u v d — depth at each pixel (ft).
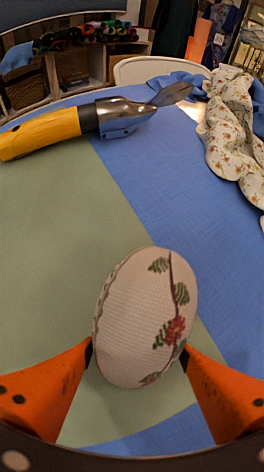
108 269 0.456
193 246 0.509
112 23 1.558
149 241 0.496
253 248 0.526
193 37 2.825
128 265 0.315
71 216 0.505
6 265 0.424
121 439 0.251
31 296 0.403
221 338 0.407
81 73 3.129
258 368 0.361
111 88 0.905
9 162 0.578
